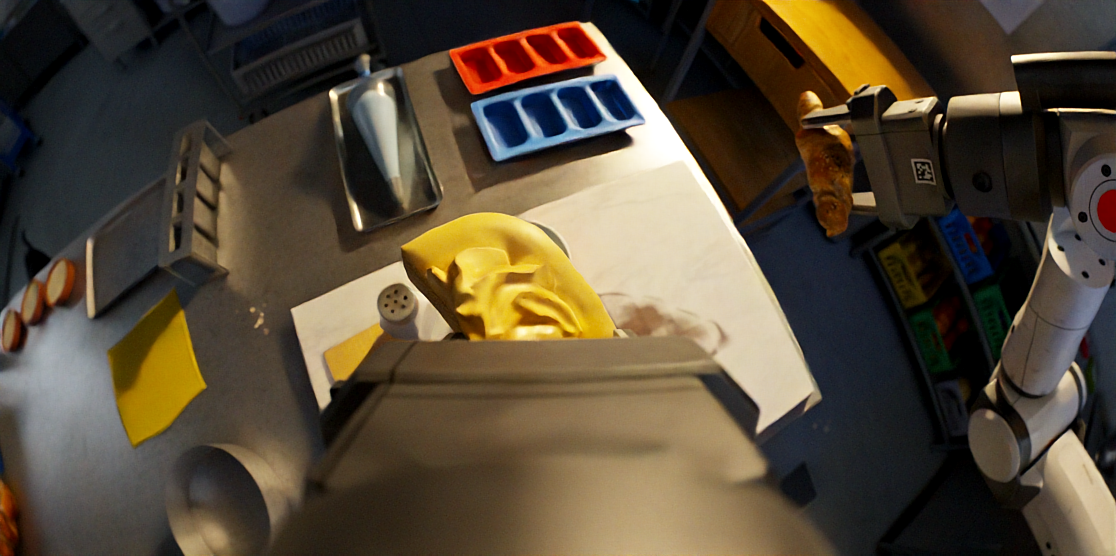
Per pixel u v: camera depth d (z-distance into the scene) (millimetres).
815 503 1344
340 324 459
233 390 434
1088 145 77
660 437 69
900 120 207
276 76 1357
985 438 223
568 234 526
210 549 364
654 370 95
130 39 1430
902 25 849
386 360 99
